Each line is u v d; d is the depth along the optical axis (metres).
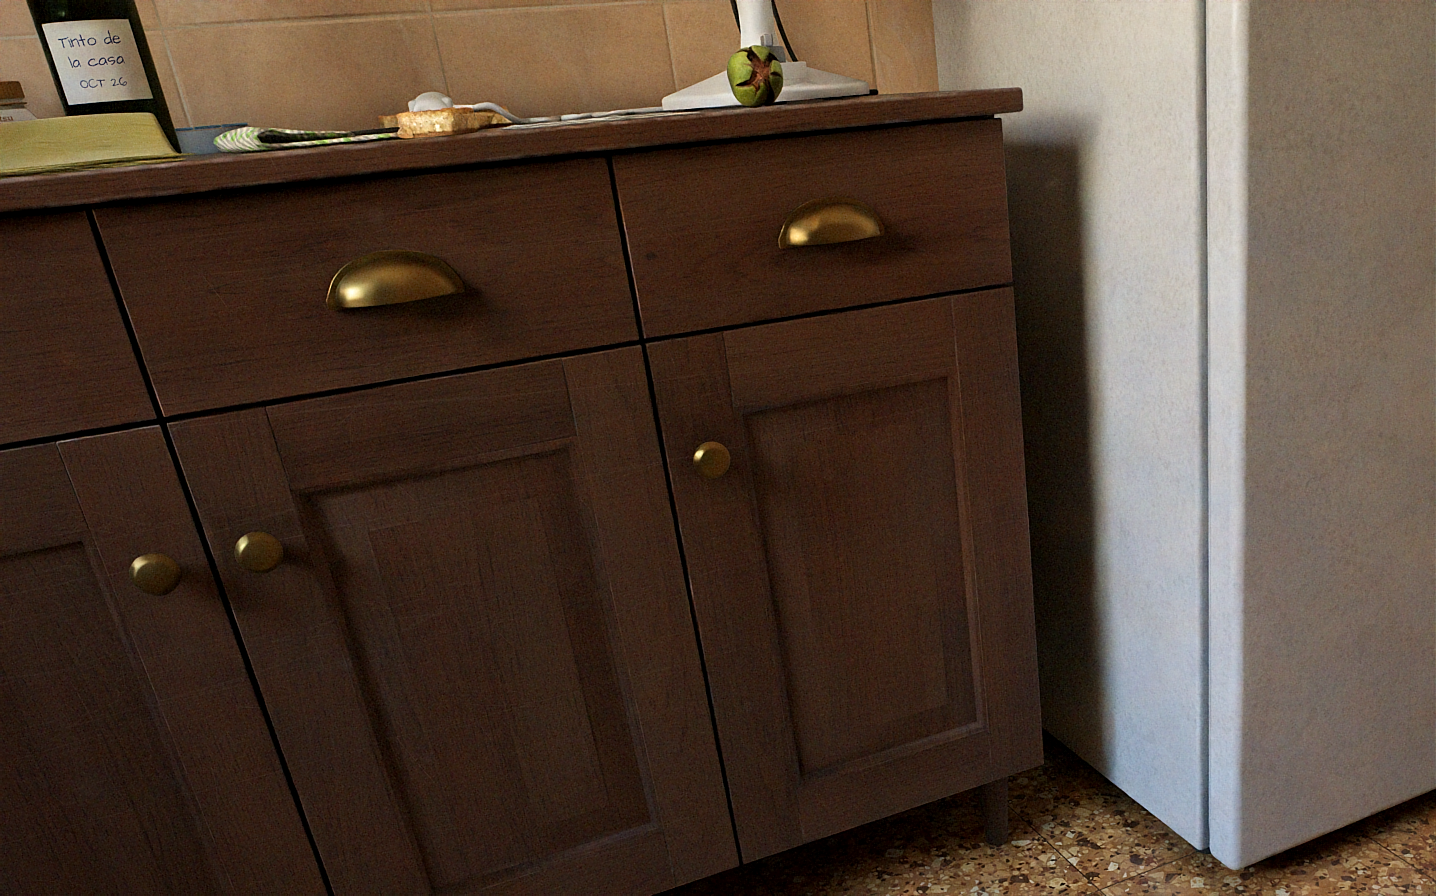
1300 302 1.176
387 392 1.024
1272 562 1.274
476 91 1.350
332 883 1.142
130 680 1.012
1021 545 1.376
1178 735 1.438
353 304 0.972
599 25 1.385
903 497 1.287
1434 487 1.350
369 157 0.947
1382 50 1.121
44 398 0.914
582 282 1.067
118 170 0.877
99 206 0.906
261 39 1.244
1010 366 1.292
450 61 1.329
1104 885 1.480
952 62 1.491
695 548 1.198
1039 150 1.372
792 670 1.302
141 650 1.002
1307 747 1.397
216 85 1.239
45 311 0.896
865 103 1.113
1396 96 1.146
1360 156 1.151
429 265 0.996
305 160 0.928
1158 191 1.202
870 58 1.539
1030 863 1.531
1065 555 1.567
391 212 0.980
